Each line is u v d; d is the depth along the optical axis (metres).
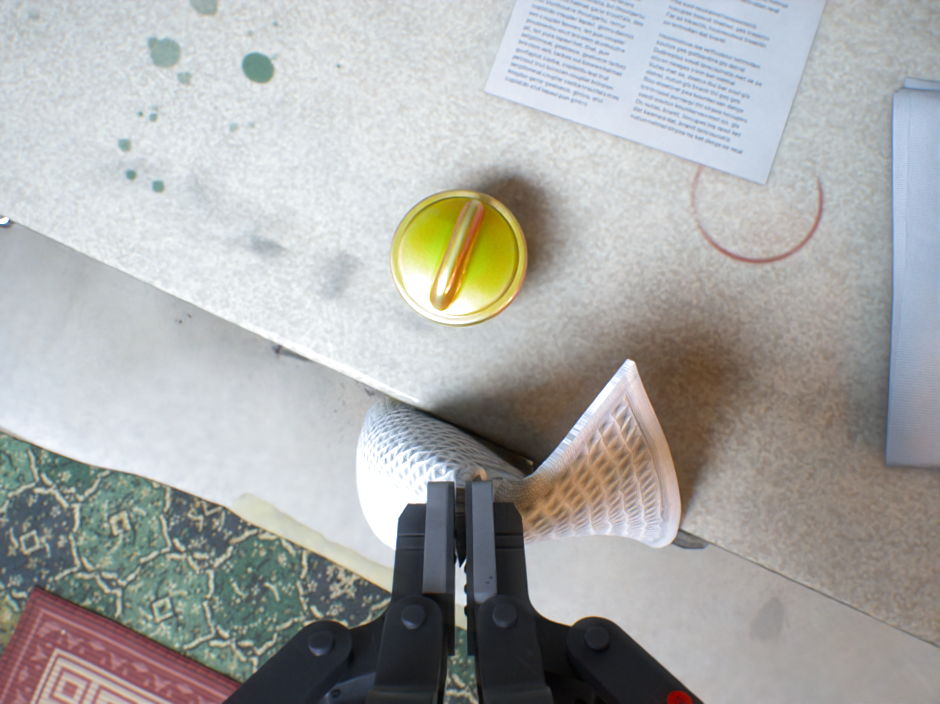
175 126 0.354
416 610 0.165
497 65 0.348
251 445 1.149
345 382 1.149
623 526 0.301
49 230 0.353
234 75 0.354
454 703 1.103
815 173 0.339
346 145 0.350
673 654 1.101
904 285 0.329
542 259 0.342
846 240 0.337
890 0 0.343
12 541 1.148
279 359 1.156
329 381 1.150
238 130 0.352
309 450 1.144
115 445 1.158
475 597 0.173
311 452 1.144
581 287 0.341
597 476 0.237
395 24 0.352
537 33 0.348
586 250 0.342
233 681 1.114
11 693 1.127
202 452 1.151
